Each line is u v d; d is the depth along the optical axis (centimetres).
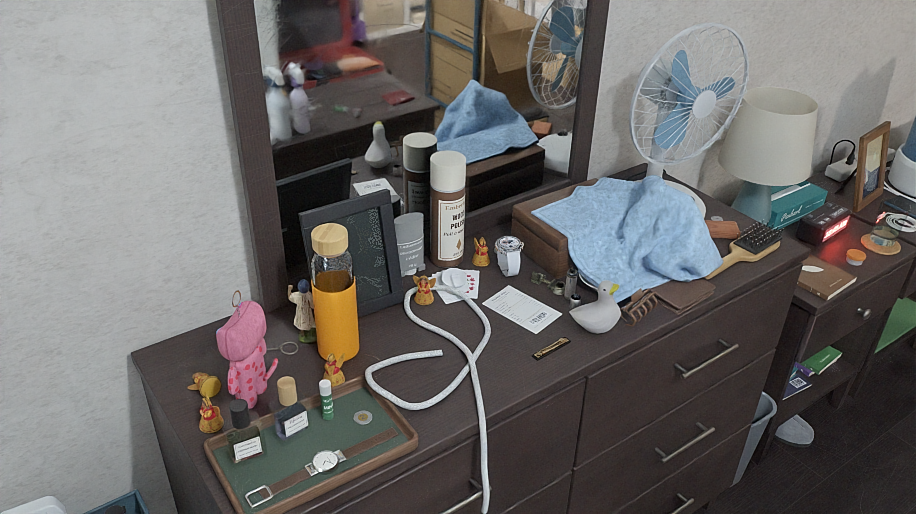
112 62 112.3
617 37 170.7
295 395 113.7
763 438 216.7
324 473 112.0
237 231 137.7
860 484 217.5
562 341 137.2
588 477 153.5
